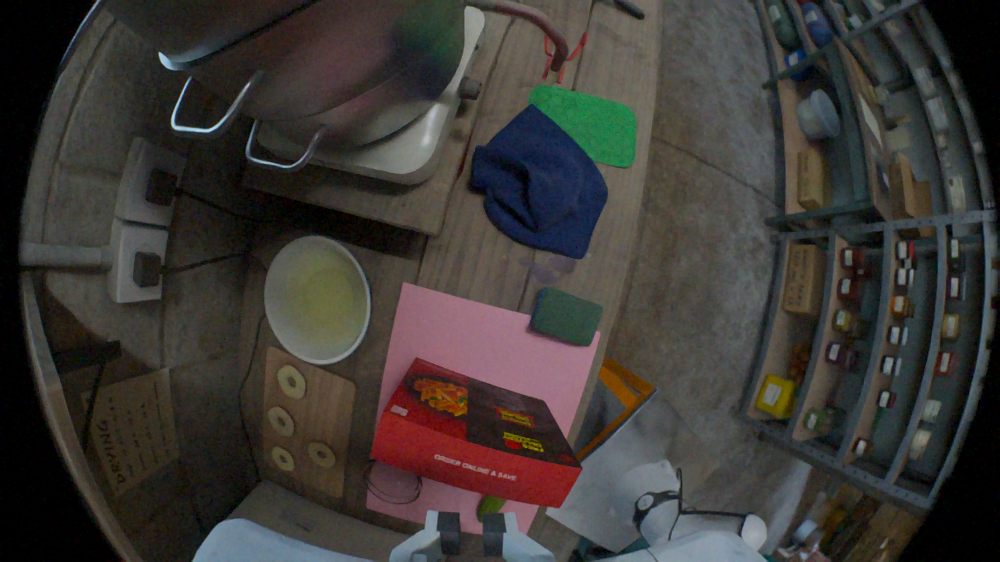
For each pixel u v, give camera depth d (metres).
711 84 1.450
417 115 0.302
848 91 0.755
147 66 0.129
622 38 0.549
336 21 0.125
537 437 0.362
